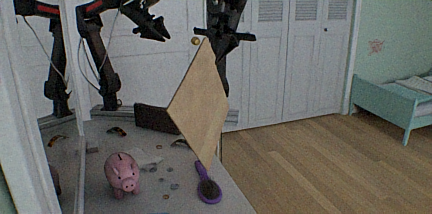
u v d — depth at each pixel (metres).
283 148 2.652
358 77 3.090
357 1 2.836
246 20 2.600
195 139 0.750
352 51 3.022
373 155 2.488
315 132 2.916
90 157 1.032
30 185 0.351
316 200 1.993
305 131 2.941
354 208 1.896
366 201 1.951
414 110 2.483
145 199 0.829
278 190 2.112
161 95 2.397
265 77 2.856
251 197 2.051
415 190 2.023
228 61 2.681
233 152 2.609
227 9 0.753
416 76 3.305
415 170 2.250
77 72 2.176
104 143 1.125
